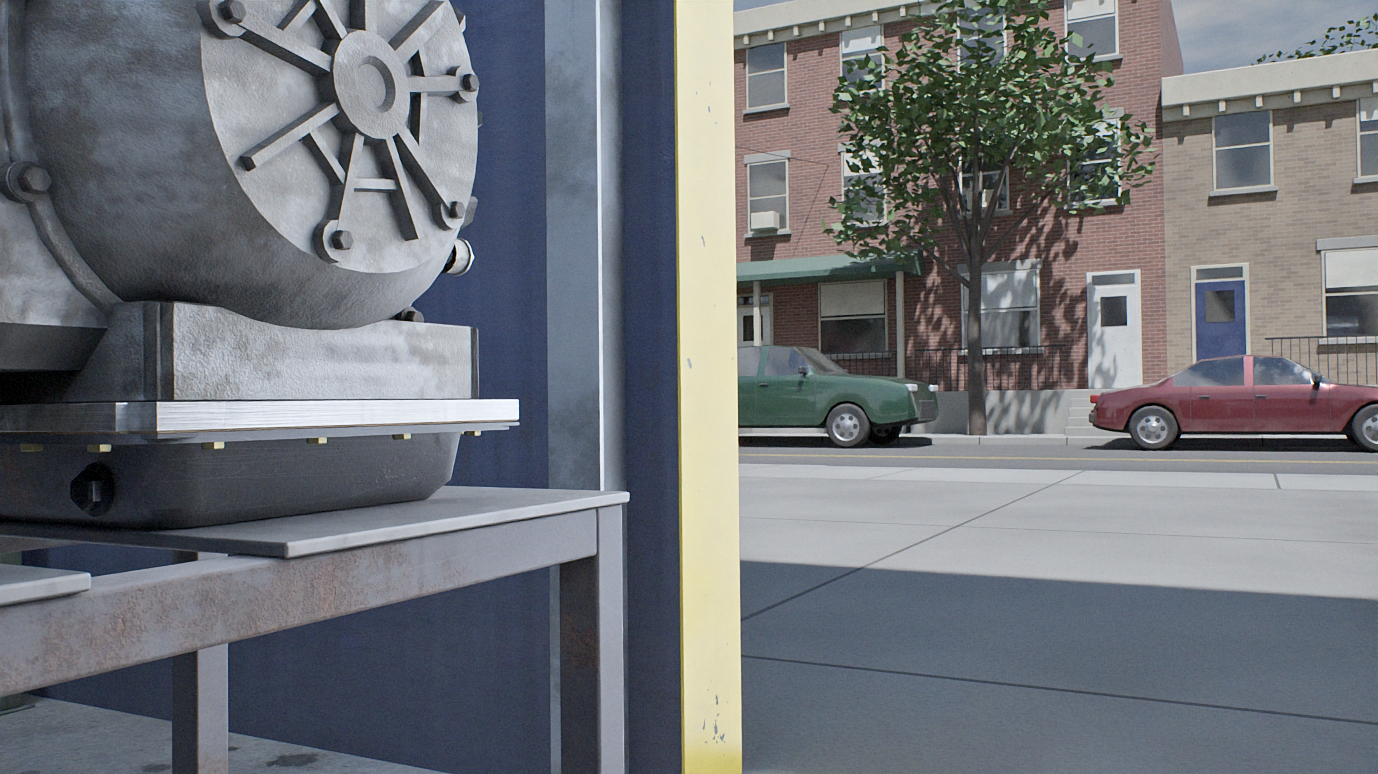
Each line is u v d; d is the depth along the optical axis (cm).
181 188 52.9
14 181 50.9
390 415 65.7
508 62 179.8
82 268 54.3
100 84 51.2
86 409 53.2
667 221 165.5
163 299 56.5
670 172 165.4
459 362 74.9
